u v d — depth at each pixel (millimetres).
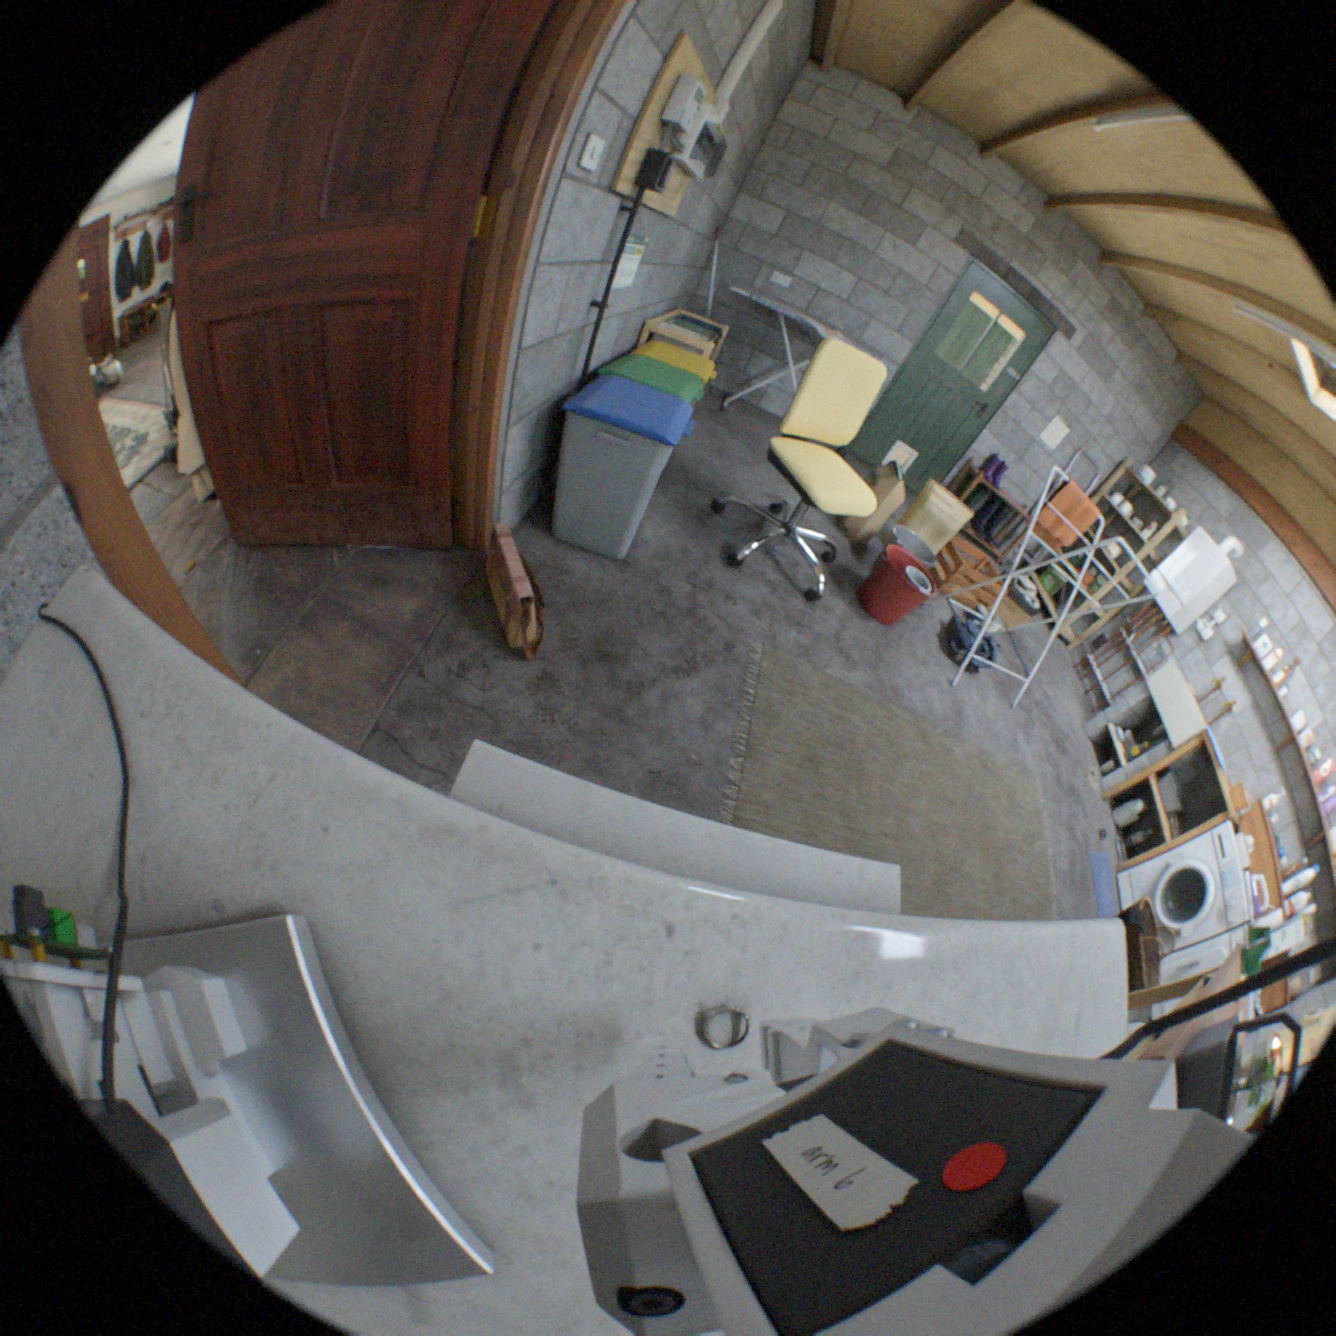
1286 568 861
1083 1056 148
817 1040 68
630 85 369
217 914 85
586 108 364
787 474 1481
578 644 1254
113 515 149
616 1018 127
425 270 577
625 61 285
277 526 968
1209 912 836
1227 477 1340
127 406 915
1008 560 3582
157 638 121
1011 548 3180
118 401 883
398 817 142
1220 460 1385
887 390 2783
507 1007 117
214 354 476
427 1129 76
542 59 231
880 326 2389
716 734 1243
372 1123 62
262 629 882
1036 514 1464
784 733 1324
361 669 960
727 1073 58
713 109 610
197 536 896
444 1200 56
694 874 193
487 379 860
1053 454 2637
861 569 2122
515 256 620
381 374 748
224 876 94
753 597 1656
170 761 101
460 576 1239
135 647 109
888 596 1776
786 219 1924
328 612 999
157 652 117
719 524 1871
